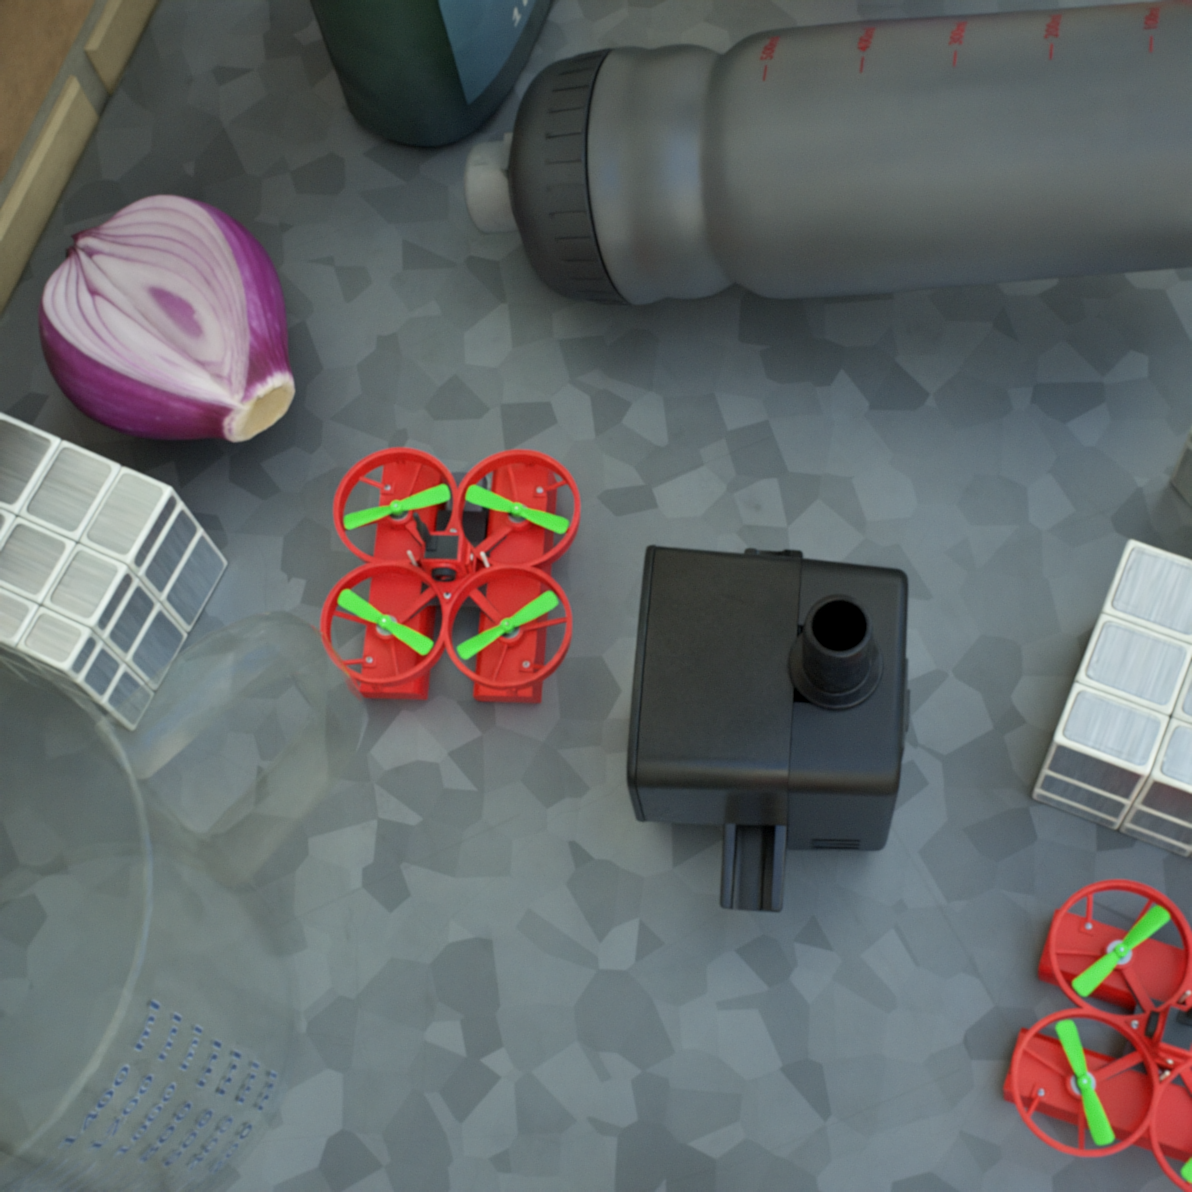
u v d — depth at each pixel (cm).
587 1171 53.5
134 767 41.6
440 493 58.3
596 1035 54.6
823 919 55.0
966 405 59.6
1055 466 58.7
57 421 62.7
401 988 55.6
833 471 59.4
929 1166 52.6
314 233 63.9
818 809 49.7
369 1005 55.6
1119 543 57.7
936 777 56.0
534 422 60.9
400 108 62.1
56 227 65.0
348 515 58.5
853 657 45.5
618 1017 54.7
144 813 58.1
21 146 63.7
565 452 60.5
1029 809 55.4
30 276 64.5
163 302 58.5
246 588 60.1
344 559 60.1
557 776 57.2
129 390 56.7
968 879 55.0
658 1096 53.9
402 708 58.3
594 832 56.5
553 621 57.2
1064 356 59.8
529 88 57.5
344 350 62.4
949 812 55.6
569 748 57.4
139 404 57.1
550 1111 54.1
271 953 52.0
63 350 56.8
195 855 44.9
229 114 65.8
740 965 54.9
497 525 58.7
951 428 59.4
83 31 65.1
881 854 55.5
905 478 59.1
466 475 58.3
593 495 59.9
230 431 57.7
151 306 58.8
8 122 62.0
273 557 60.4
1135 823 53.7
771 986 54.6
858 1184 52.6
